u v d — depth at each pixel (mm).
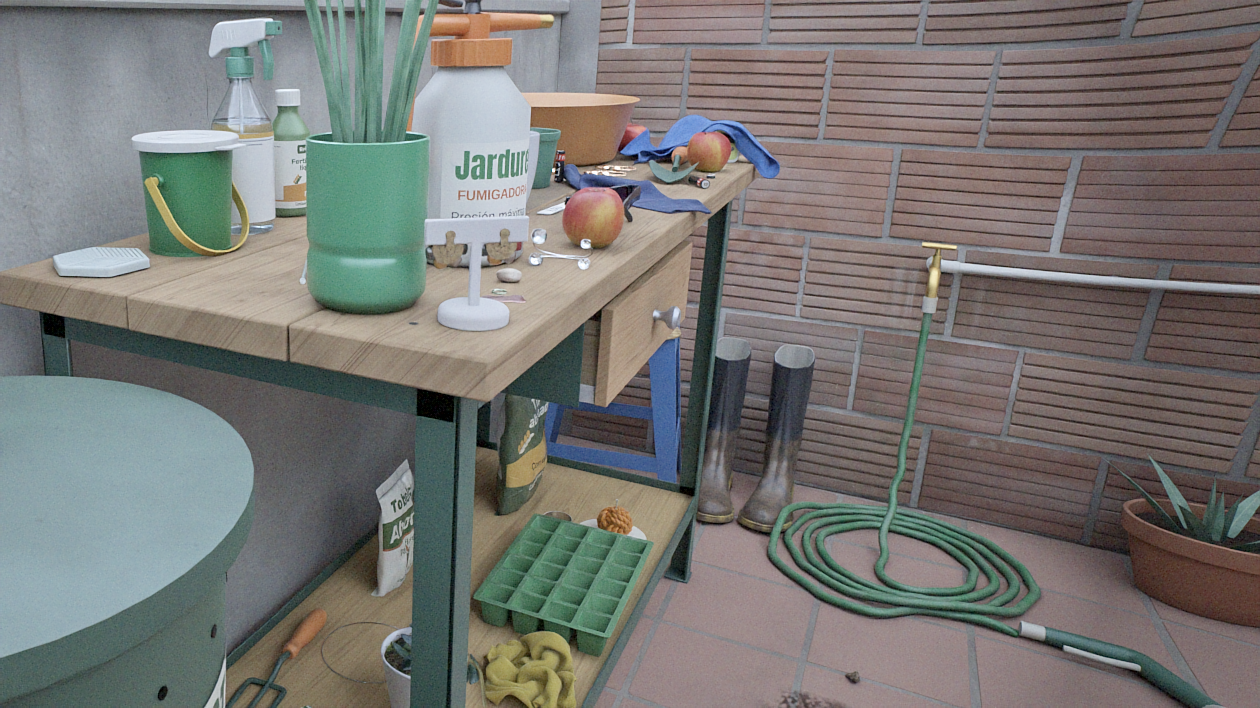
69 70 1105
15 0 1004
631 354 1242
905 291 2204
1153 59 1899
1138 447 2049
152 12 1207
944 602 1859
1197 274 1942
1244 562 1842
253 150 1163
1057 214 2019
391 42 1740
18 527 632
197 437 774
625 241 1124
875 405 2296
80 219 1154
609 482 2068
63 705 567
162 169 1054
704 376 1932
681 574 2043
